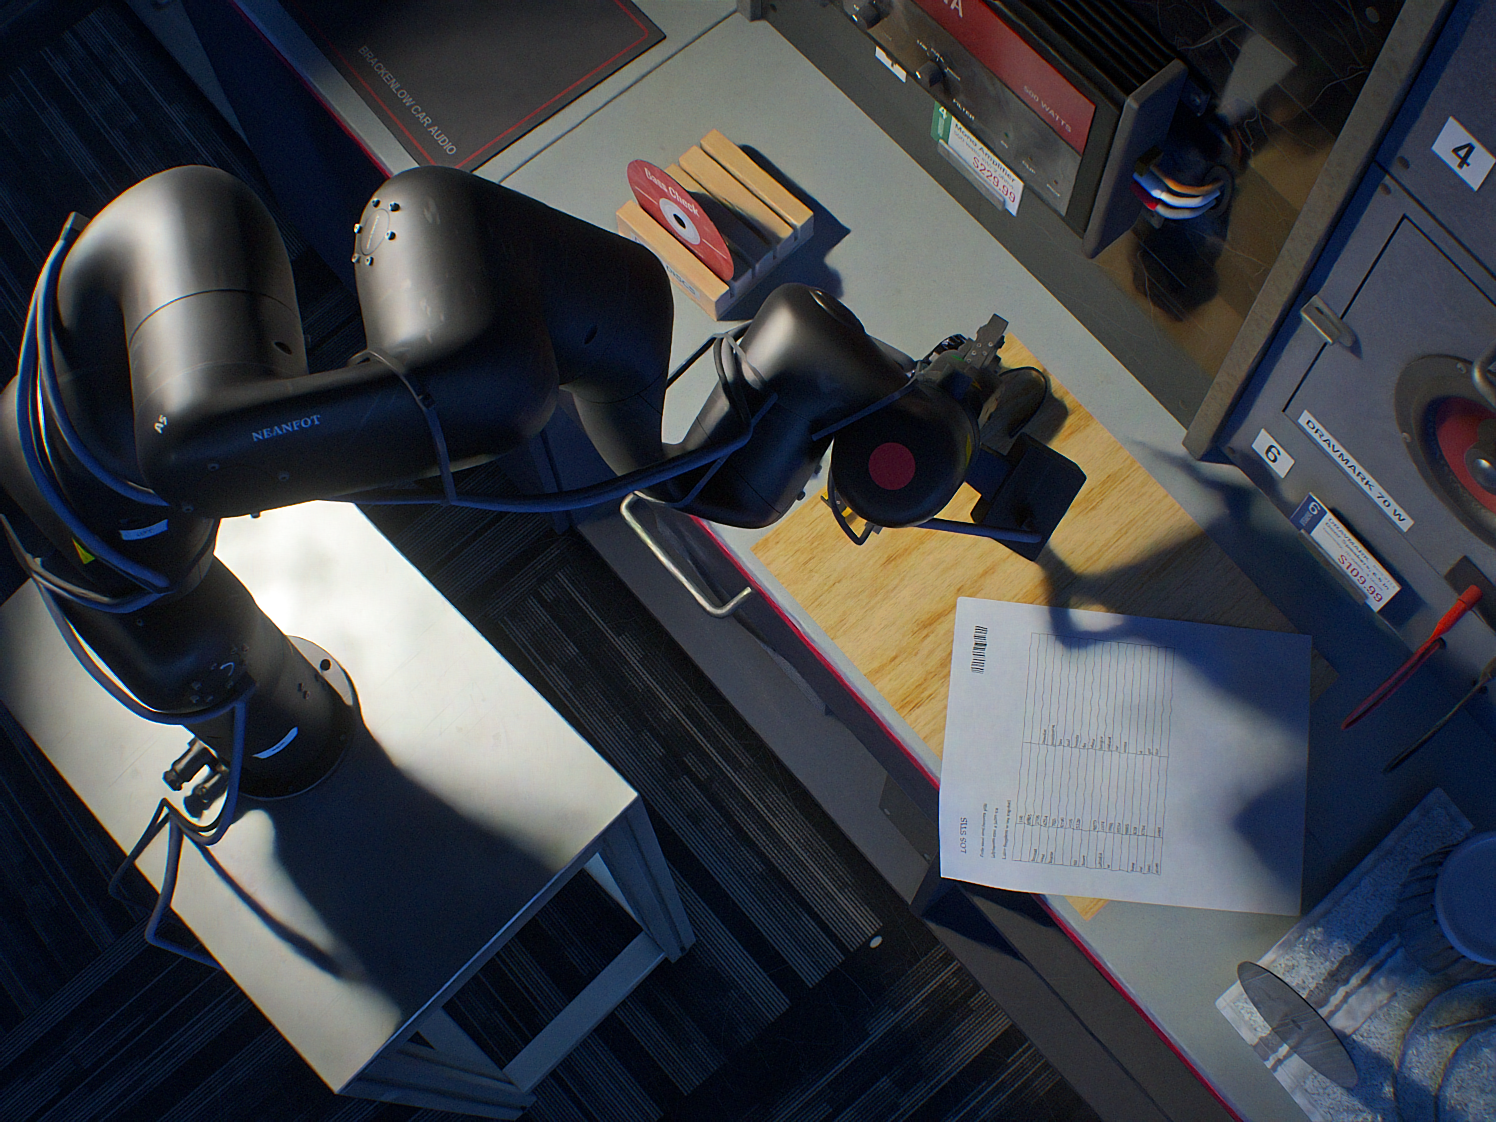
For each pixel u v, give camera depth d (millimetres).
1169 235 1224
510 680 1328
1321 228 1041
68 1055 2127
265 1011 1252
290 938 1269
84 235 825
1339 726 1328
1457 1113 1228
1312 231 1052
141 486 873
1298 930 1275
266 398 761
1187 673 1341
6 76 2589
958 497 1388
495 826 1294
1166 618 1355
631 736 2254
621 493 928
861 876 2195
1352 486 1240
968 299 1442
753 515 1030
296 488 799
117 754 1312
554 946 2172
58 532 945
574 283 863
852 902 2185
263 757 1235
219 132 2543
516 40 1523
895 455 1001
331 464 791
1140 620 1354
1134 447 1401
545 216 859
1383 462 1184
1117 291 1344
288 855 1288
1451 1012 1253
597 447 982
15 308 2459
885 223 1465
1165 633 1351
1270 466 1325
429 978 1259
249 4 1547
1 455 954
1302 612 1357
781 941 2171
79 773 1308
